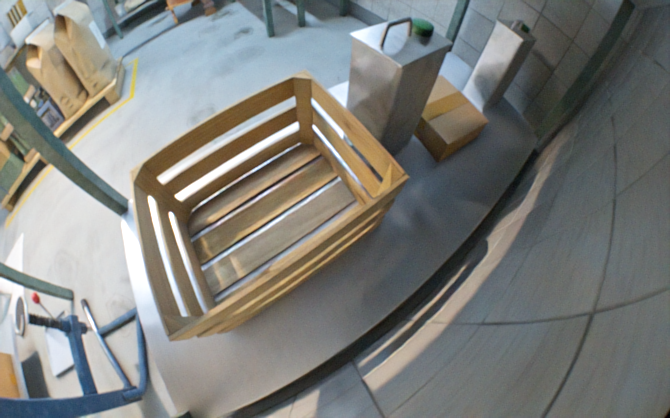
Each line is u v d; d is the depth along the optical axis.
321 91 0.386
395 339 0.379
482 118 0.553
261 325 0.380
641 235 0.055
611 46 0.229
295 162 0.539
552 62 0.508
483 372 0.130
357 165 0.411
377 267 0.438
